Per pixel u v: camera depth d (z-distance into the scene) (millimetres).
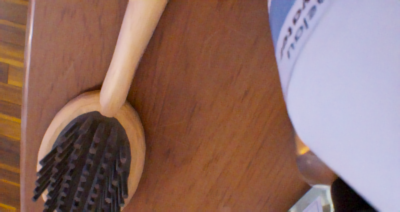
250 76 237
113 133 231
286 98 145
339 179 193
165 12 219
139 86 245
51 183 248
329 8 124
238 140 262
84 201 274
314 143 122
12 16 1164
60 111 248
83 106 238
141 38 211
